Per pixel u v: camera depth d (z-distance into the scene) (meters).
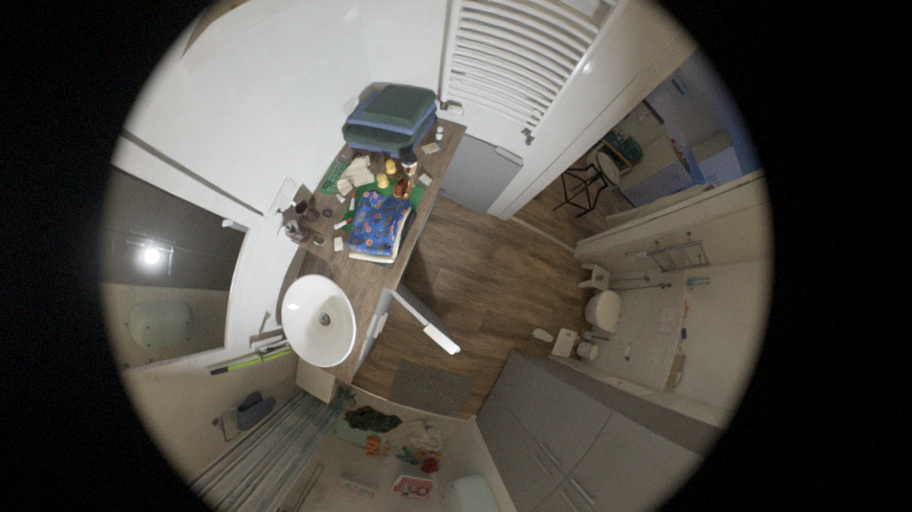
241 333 0.472
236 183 0.329
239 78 0.149
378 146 0.725
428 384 1.490
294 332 0.727
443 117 0.861
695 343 0.399
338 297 0.792
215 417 0.218
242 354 0.469
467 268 1.674
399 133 0.707
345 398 1.222
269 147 0.397
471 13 0.234
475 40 0.368
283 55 0.210
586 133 0.541
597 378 0.867
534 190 1.142
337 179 0.774
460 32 0.315
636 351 0.914
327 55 0.344
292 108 0.390
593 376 0.916
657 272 0.955
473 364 1.549
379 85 0.707
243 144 0.290
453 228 1.719
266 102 0.280
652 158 1.236
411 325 1.573
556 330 1.638
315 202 0.754
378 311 1.053
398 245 0.741
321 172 0.758
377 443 1.224
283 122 0.393
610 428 0.316
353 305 0.861
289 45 0.198
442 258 1.673
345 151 0.802
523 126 0.718
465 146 1.001
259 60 0.160
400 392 1.458
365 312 0.861
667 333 0.652
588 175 1.989
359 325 0.849
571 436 0.460
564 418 0.579
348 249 0.734
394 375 1.489
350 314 0.742
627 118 1.230
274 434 0.480
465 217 1.742
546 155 0.821
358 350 0.828
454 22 0.278
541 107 0.513
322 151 0.686
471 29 0.324
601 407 0.428
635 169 1.621
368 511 0.486
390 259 0.702
